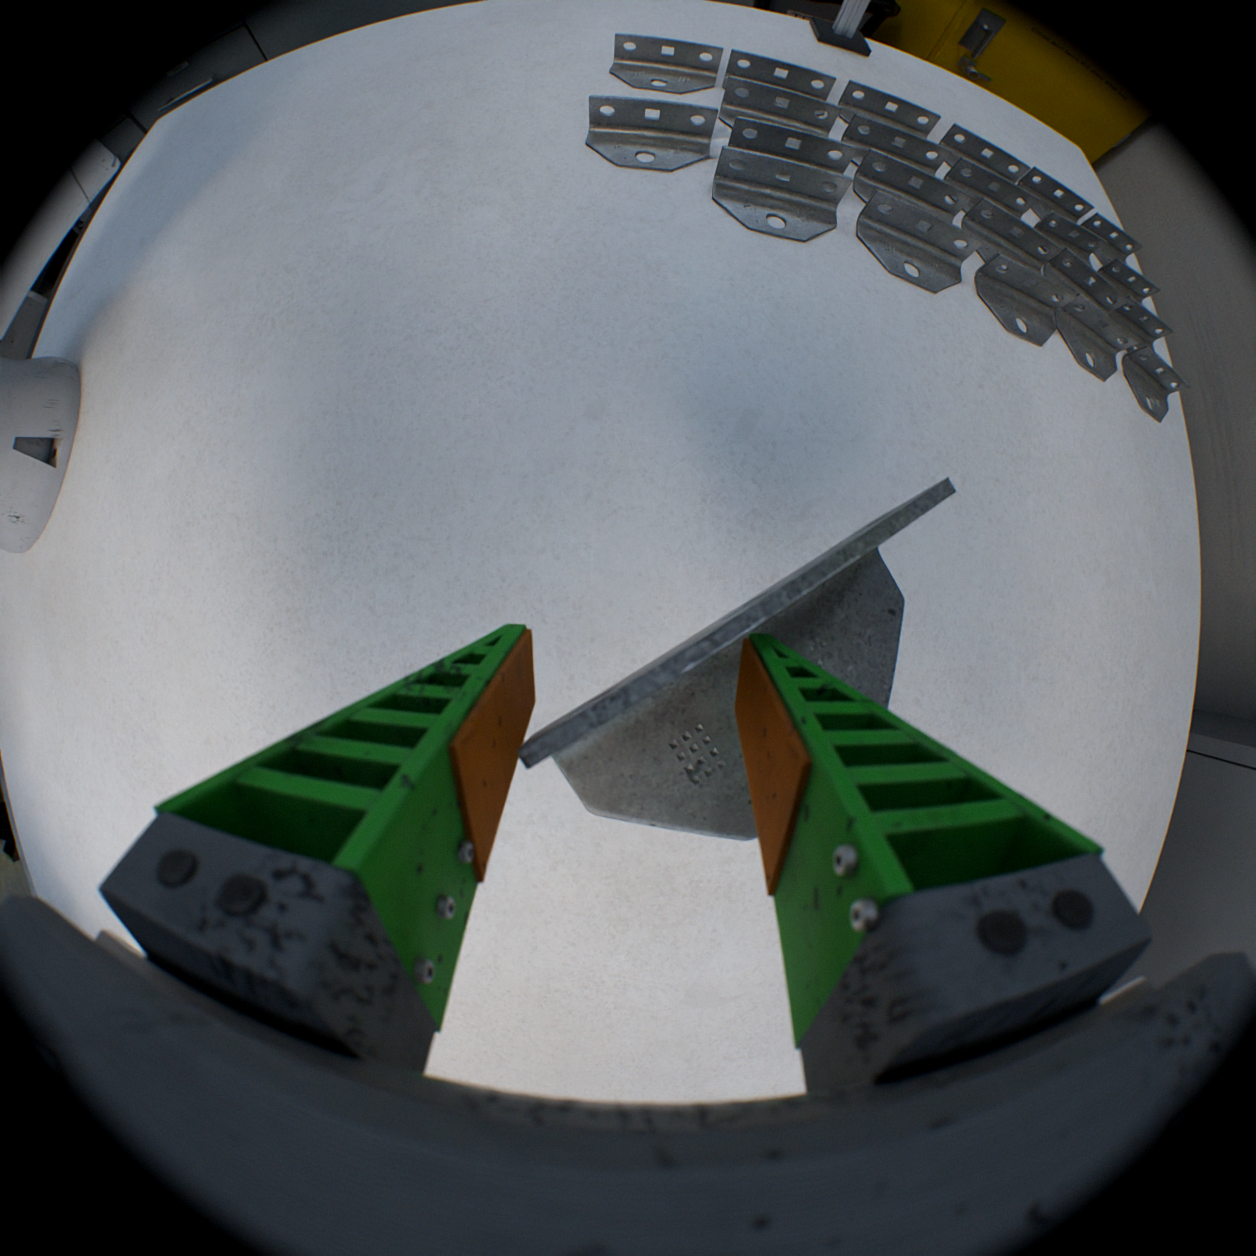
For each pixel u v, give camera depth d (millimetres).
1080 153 291
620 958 297
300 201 258
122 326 250
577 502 283
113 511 261
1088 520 303
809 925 51
